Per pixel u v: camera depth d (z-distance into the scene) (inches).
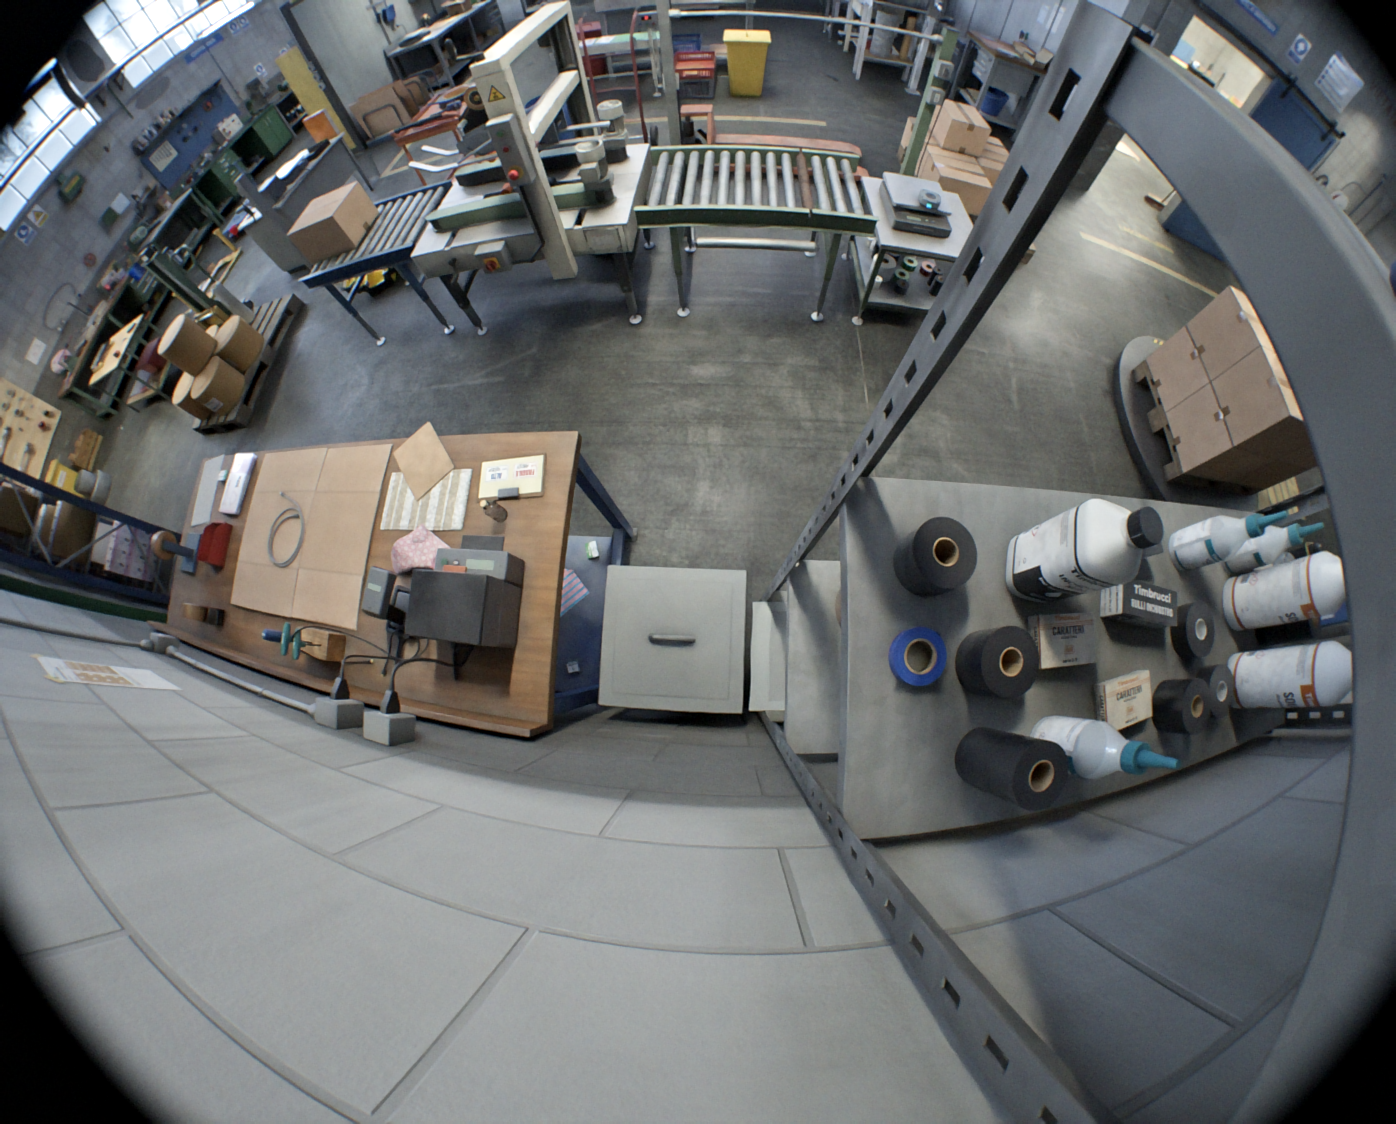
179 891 4.20
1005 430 82.73
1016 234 5.64
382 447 44.99
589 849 15.50
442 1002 5.44
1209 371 59.57
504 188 65.89
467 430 84.46
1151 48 2.08
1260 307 1.98
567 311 92.05
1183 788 14.03
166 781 8.25
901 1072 4.36
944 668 17.01
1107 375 87.39
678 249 72.90
